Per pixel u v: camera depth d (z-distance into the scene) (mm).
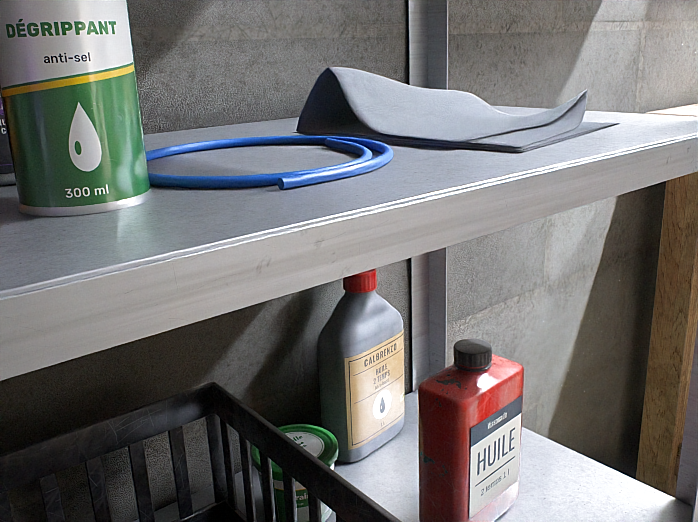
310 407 866
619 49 1151
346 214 313
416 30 843
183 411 640
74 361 657
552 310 1183
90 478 597
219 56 688
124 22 328
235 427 628
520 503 730
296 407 851
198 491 771
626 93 1193
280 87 741
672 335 1327
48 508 579
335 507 511
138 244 274
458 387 641
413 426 886
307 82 762
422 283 946
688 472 711
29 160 322
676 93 1309
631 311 1373
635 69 1196
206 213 322
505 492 703
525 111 724
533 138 491
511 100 996
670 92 1293
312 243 302
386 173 404
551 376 1226
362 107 556
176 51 658
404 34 839
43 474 569
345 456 806
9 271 245
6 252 269
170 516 731
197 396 646
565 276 1187
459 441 633
